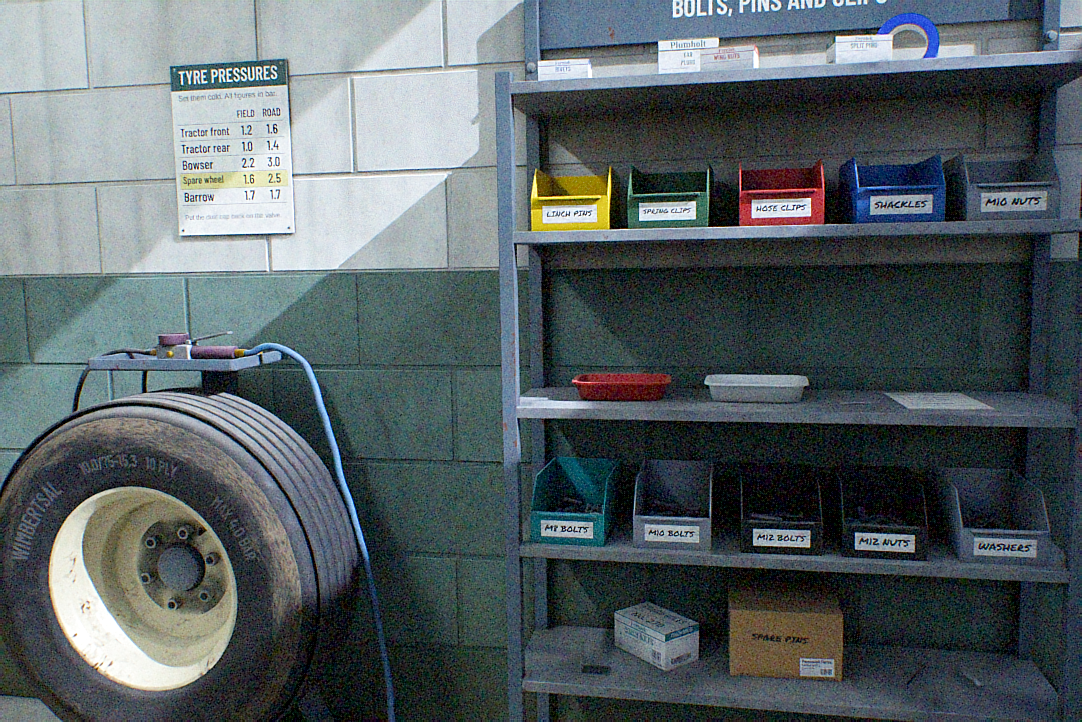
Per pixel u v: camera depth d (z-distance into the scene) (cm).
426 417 215.7
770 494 197.7
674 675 187.1
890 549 170.8
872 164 190.1
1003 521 188.1
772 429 200.0
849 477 194.1
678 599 208.4
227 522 177.6
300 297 218.7
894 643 199.8
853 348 194.9
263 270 219.9
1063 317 186.1
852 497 194.4
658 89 171.5
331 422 220.6
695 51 183.4
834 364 196.0
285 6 211.7
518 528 182.5
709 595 206.8
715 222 197.7
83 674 188.5
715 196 197.1
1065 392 187.5
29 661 189.9
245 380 223.9
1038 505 170.6
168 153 221.5
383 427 218.1
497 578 216.5
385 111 209.6
